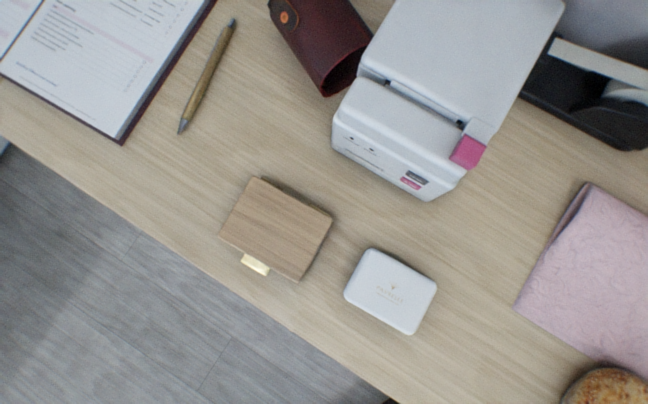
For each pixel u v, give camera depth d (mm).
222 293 1231
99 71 405
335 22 349
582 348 380
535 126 410
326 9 351
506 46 295
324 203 399
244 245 346
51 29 411
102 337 1213
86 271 1240
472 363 379
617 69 348
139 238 1253
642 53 389
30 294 1230
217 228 396
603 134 394
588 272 383
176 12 414
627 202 399
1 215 1263
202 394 1191
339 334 382
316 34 352
